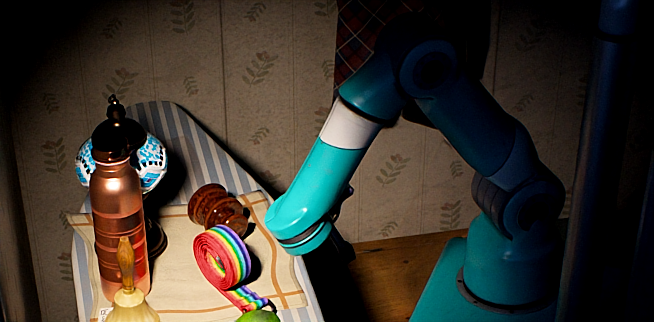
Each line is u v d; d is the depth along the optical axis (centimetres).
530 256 194.2
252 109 271.2
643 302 184.1
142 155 210.4
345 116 175.4
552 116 282.3
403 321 271.7
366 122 175.0
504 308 200.0
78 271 220.4
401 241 292.2
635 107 283.9
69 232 282.6
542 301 200.8
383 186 286.9
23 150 269.4
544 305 199.8
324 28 262.7
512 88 276.9
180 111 257.1
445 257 210.3
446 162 285.5
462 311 200.0
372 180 285.6
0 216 179.5
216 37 260.5
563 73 276.4
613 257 283.4
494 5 264.9
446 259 209.9
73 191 276.7
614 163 165.6
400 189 288.0
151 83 264.5
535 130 283.8
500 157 184.1
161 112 257.2
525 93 278.0
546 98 279.5
